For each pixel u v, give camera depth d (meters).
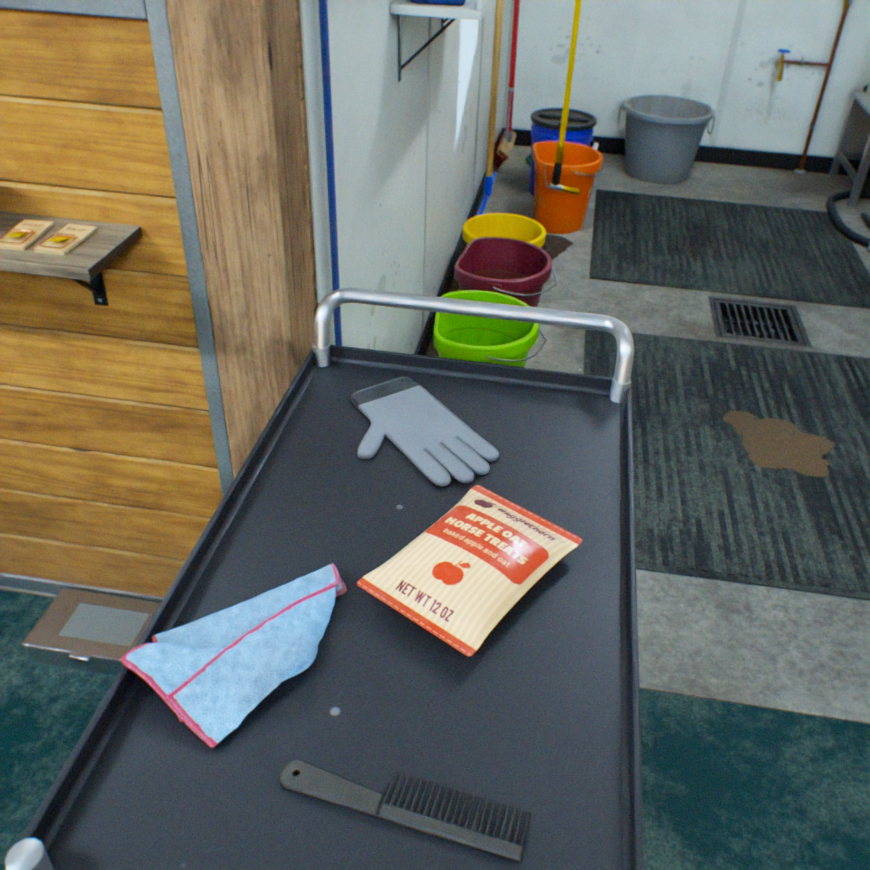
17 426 1.655
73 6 1.167
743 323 3.195
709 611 1.974
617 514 0.950
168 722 0.709
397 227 2.185
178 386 1.533
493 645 0.790
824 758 1.670
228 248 1.341
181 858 0.617
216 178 1.276
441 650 0.783
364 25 1.625
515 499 0.964
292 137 1.308
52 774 1.572
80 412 1.608
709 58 4.422
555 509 0.953
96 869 0.608
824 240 3.841
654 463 2.420
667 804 1.576
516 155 4.679
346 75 1.545
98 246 1.284
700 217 4.009
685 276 3.467
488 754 0.697
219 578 0.845
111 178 1.318
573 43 3.101
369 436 1.041
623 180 4.416
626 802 0.666
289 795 0.660
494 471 1.004
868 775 1.643
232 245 1.337
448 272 3.207
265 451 1.012
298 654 0.744
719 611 1.976
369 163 1.802
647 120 4.185
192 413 1.566
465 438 1.046
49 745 1.620
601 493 0.979
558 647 0.792
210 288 1.389
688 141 4.252
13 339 1.530
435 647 0.786
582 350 2.945
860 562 2.124
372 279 1.971
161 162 1.289
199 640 0.767
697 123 4.174
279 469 0.990
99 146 1.290
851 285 3.465
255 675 0.727
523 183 4.313
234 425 1.550
